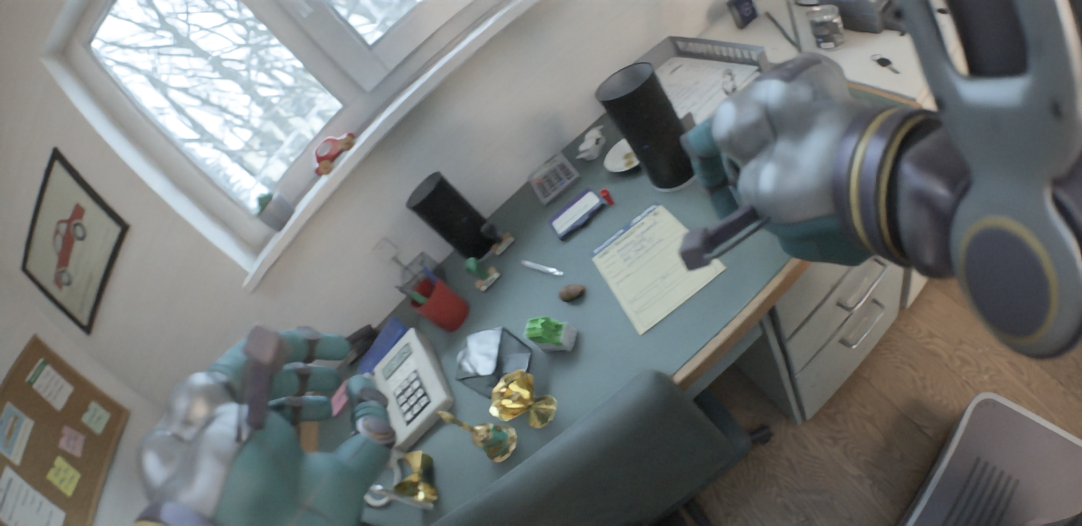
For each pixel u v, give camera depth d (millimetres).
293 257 893
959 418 522
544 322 598
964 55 81
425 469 625
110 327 712
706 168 356
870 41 593
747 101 230
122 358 760
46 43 338
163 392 863
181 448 150
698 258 248
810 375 710
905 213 137
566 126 1014
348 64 822
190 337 848
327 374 350
